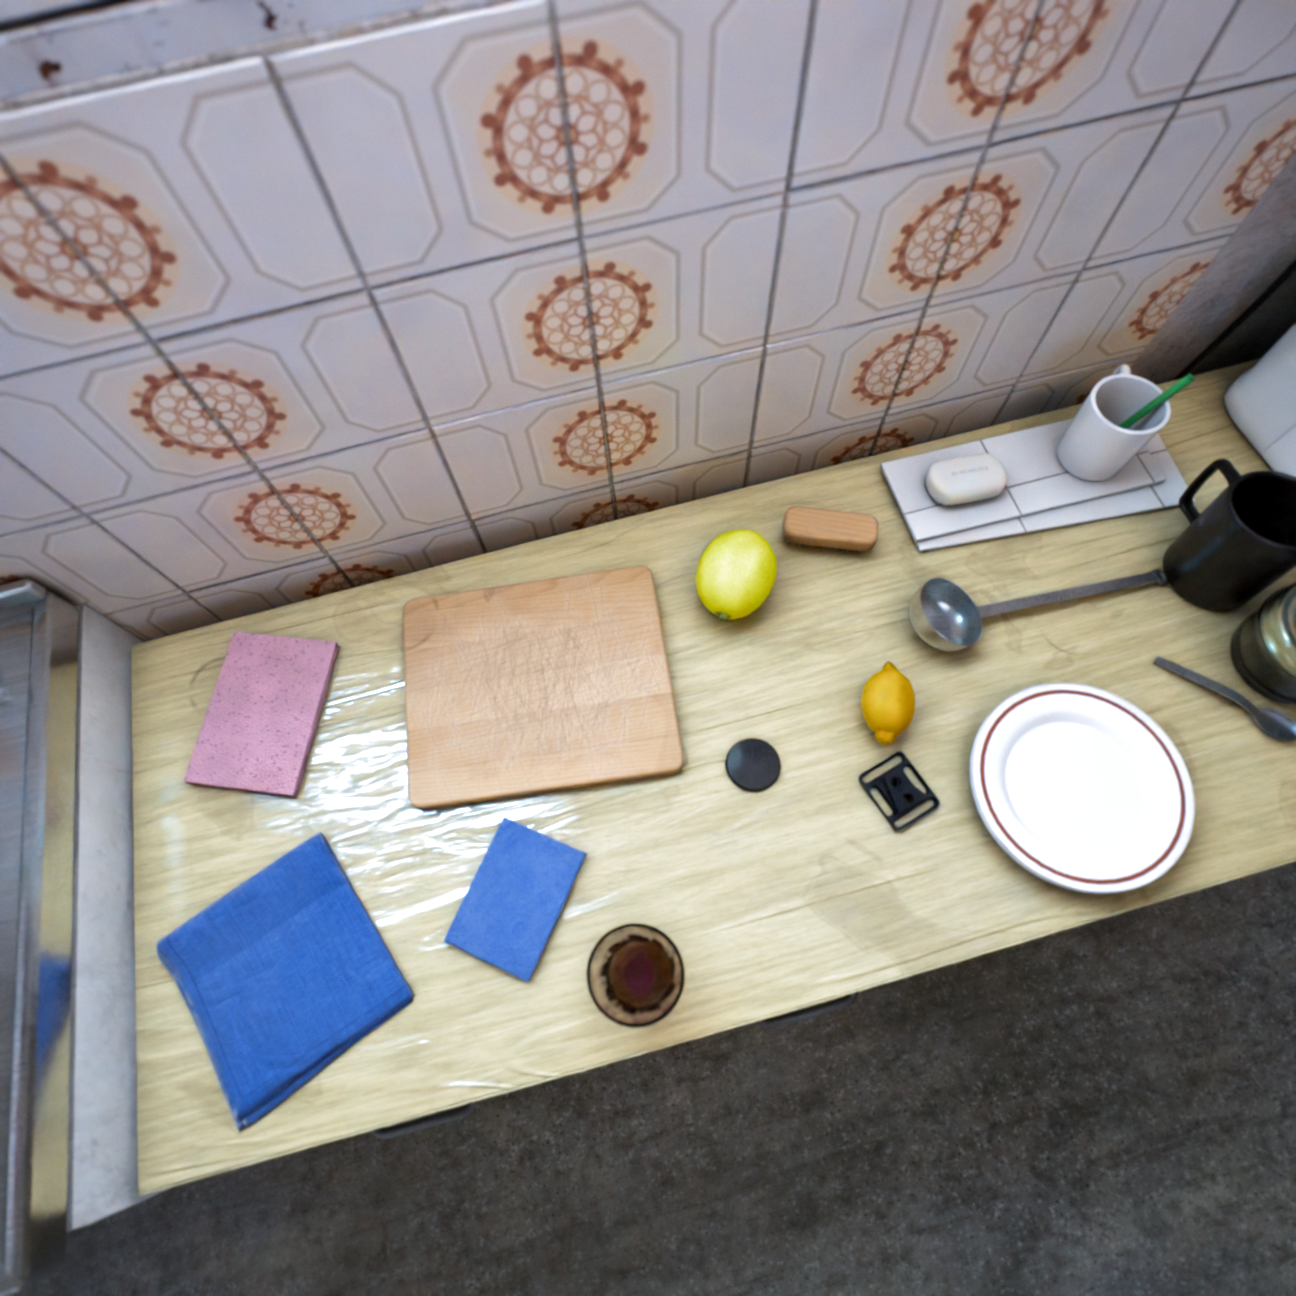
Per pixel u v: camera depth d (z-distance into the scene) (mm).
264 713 771
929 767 726
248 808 746
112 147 420
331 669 792
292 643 800
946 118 535
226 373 573
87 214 447
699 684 771
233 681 787
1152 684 746
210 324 532
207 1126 641
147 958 696
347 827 734
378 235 506
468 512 813
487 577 830
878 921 677
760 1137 1253
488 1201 1239
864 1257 1184
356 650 805
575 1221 1222
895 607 792
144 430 600
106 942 679
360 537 799
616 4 421
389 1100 642
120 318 511
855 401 807
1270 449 819
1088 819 689
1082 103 552
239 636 806
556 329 618
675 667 779
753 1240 1200
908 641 776
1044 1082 1262
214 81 404
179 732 780
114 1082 644
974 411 881
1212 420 859
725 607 750
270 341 558
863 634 782
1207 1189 1194
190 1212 1254
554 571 829
